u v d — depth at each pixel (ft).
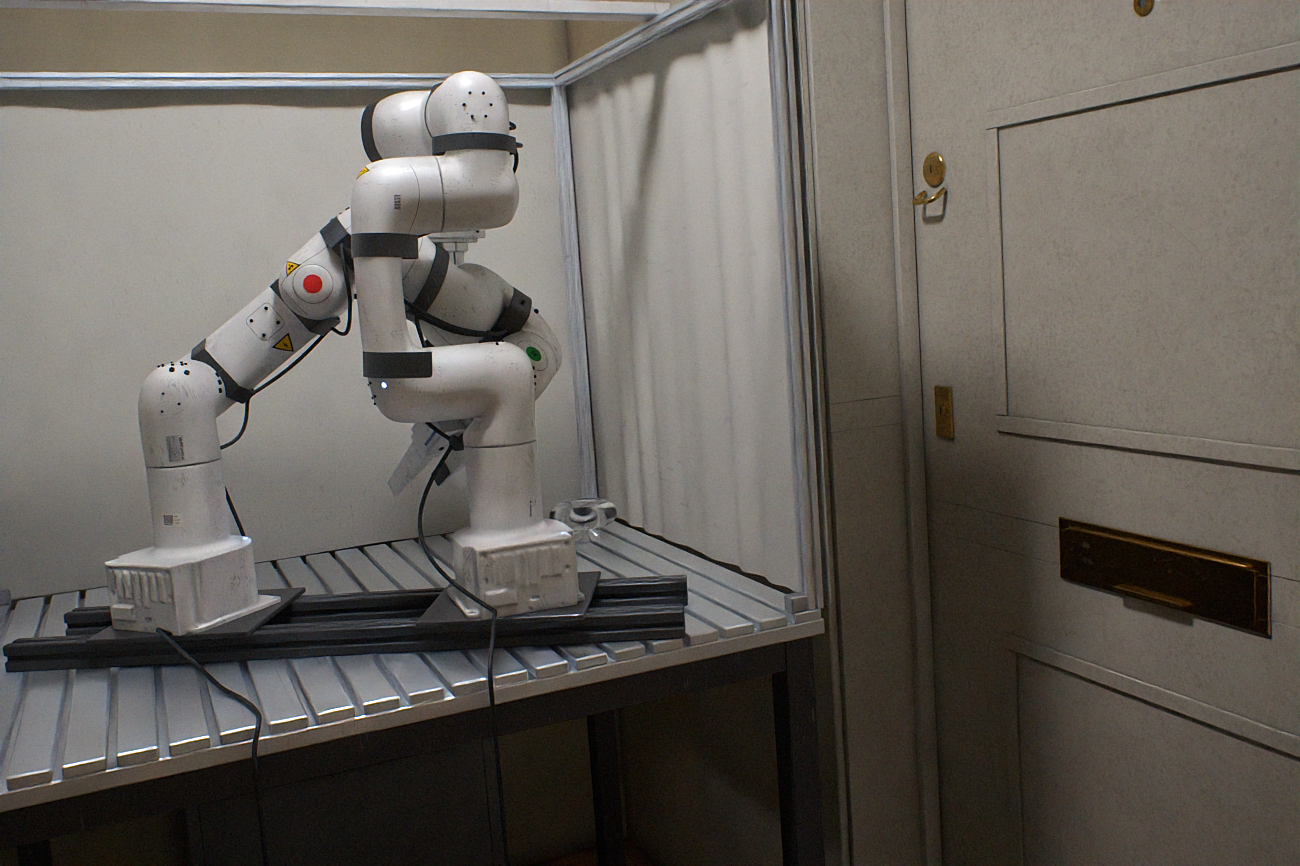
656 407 5.514
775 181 4.136
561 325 6.258
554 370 4.561
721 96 4.615
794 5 4.064
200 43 7.025
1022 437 5.080
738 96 4.493
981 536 5.403
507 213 4.090
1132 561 4.568
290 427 5.725
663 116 5.114
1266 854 4.186
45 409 5.285
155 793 3.437
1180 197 4.200
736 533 4.963
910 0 5.426
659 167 5.217
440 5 4.493
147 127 5.367
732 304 4.722
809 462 4.220
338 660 4.080
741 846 6.923
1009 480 5.187
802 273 4.139
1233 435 4.112
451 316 4.304
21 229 5.189
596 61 5.486
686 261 5.053
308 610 4.525
